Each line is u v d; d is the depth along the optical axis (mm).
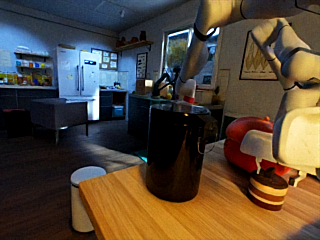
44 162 2191
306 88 423
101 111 4458
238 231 357
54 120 2633
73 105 2897
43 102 2697
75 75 3751
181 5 2943
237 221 383
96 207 393
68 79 3681
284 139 207
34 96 3439
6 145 2614
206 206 424
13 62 3615
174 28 3127
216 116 2376
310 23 1644
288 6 276
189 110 416
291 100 407
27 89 3342
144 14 3477
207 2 451
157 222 364
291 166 409
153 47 3671
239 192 492
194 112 390
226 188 507
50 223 1294
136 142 3172
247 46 2122
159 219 372
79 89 3869
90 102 4093
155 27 3564
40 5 3422
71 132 3463
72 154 2479
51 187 1711
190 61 650
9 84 3221
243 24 2143
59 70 3538
